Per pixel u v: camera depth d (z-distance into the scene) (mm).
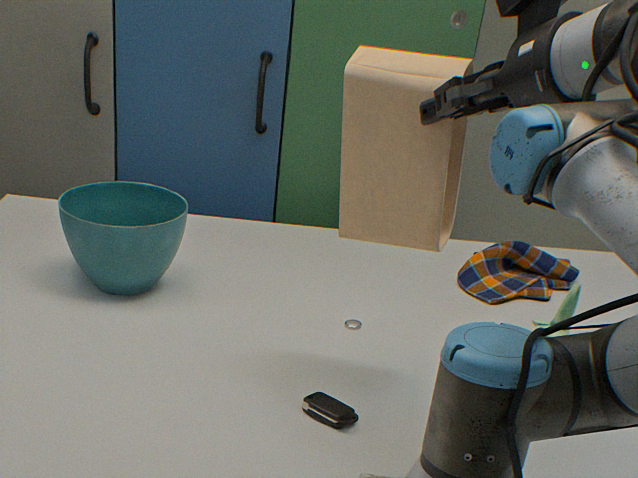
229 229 1652
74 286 1418
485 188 2129
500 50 1983
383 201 1087
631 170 694
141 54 1679
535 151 721
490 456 829
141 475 1021
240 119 1706
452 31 1578
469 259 1478
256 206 1784
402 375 1242
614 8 795
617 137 703
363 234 1127
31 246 1536
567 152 718
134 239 1304
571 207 727
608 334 829
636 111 746
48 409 1123
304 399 1141
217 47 1651
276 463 1055
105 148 1777
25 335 1278
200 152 1749
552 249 1643
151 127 1741
